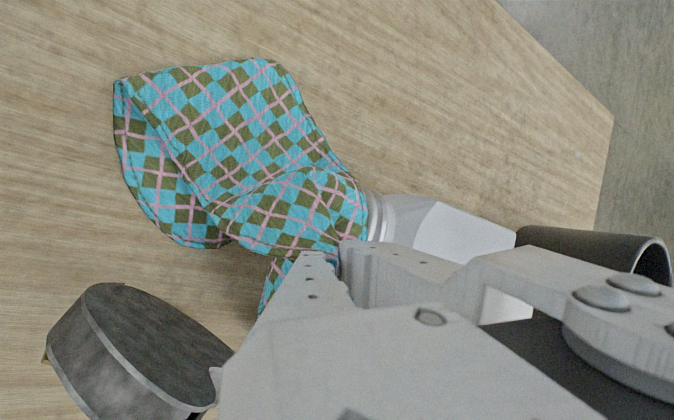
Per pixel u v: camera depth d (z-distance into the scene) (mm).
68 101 112
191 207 132
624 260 188
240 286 147
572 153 290
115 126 118
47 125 110
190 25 129
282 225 109
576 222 303
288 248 102
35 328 112
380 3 175
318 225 110
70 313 91
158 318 112
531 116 254
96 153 117
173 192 128
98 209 118
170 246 131
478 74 219
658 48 2430
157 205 126
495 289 61
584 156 302
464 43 210
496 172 236
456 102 210
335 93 165
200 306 139
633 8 2165
